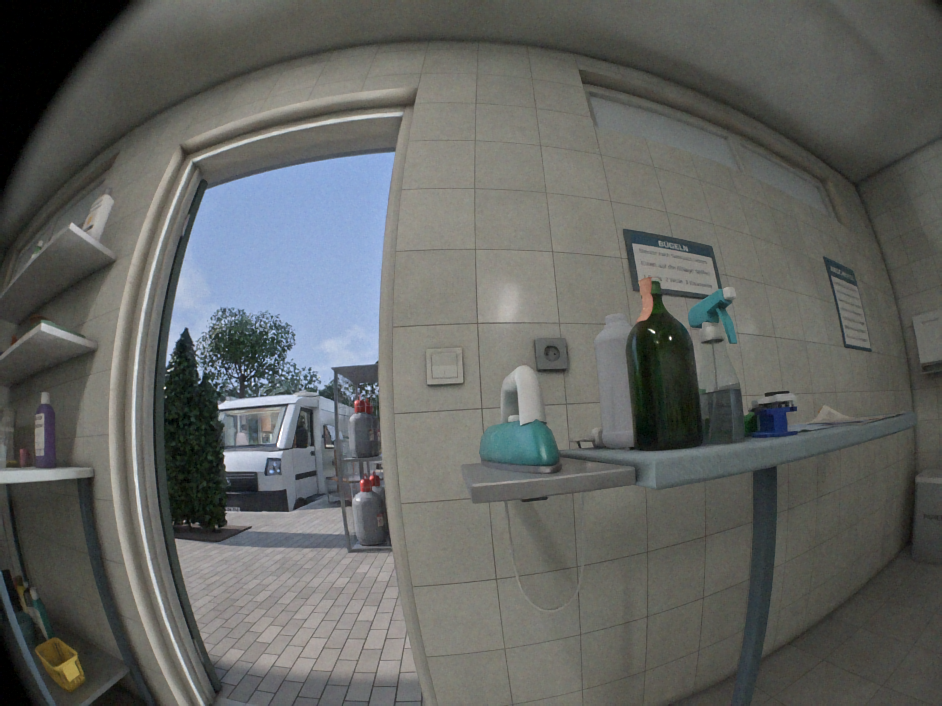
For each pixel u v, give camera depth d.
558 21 0.808
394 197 0.869
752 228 1.090
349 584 2.069
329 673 1.067
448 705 0.736
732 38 0.753
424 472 0.776
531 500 0.523
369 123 0.901
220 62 0.500
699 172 1.051
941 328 1.087
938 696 0.317
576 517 0.851
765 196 1.143
